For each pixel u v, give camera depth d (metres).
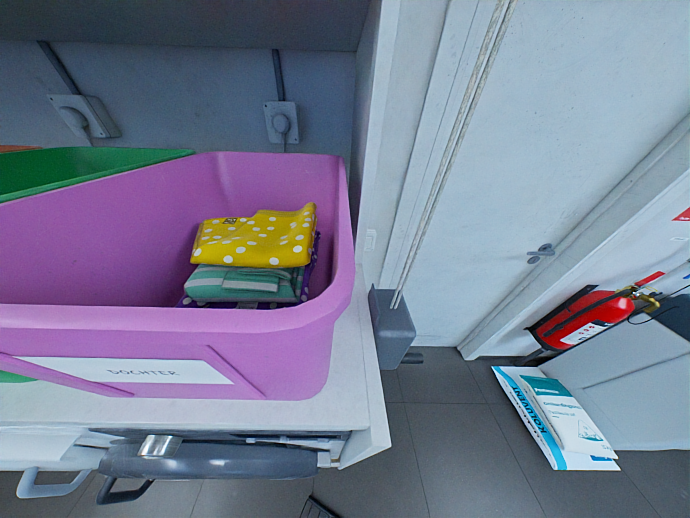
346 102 0.477
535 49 0.480
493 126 0.587
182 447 0.309
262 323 0.067
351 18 0.275
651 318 0.928
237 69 0.439
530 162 0.654
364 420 0.180
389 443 0.168
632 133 0.596
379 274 0.887
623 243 0.760
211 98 0.473
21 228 0.149
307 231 0.238
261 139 0.531
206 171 0.356
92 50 0.421
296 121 0.467
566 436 1.016
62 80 0.453
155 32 0.345
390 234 0.739
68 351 0.101
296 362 0.112
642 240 0.750
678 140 0.581
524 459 1.076
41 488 0.412
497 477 1.019
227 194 0.410
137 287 0.233
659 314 0.905
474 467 1.046
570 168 0.666
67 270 0.174
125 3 0.255
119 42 0.401
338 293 0.079
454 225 0.821
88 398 0.189
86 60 0.431
